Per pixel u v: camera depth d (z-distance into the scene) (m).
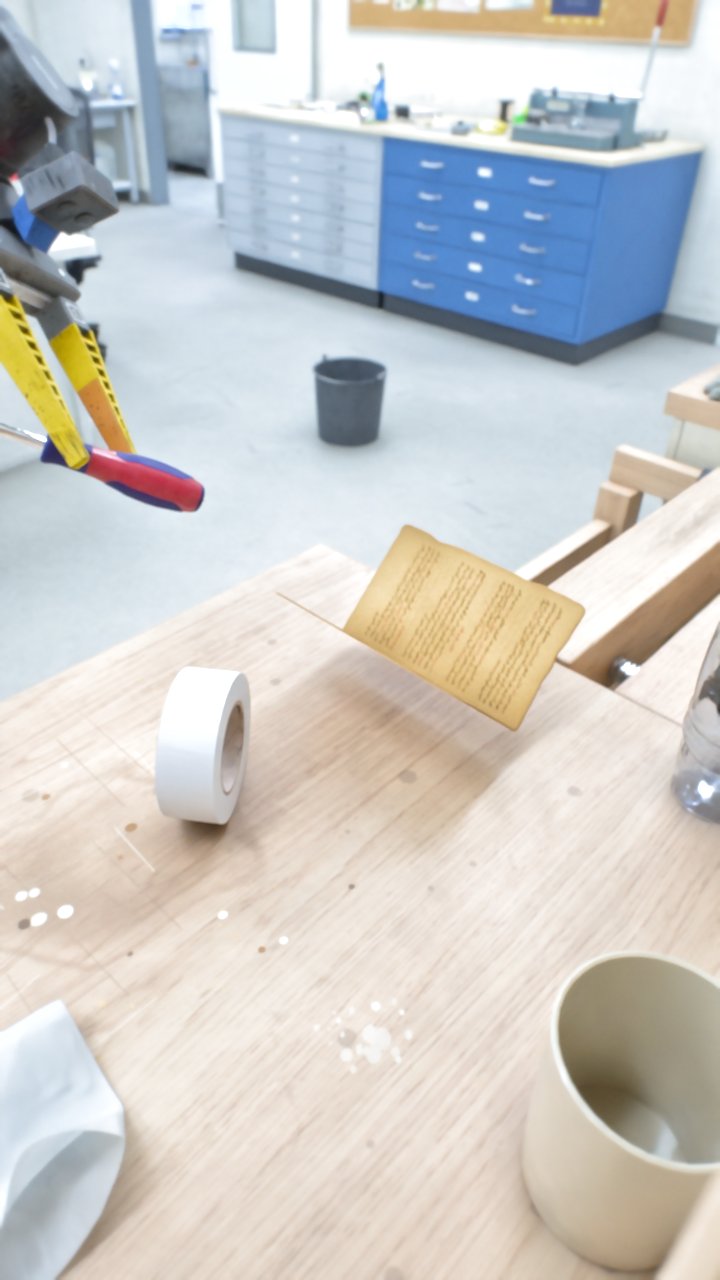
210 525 2.825
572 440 3.458
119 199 7.388
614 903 0.591
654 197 4.003
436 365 4.146
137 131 6.951
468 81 4.841
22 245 0.551
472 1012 0.524
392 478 3.139
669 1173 0.343
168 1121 0.469
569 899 0.592
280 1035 0.509
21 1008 0.519
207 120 8.046
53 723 0.723
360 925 0.572
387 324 4.663
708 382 1.438
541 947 0.562
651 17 4.069
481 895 0.593
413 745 0.712
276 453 3.290
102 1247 0.421
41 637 2.308
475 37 4.707
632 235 4.004
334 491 3.044
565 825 0.646
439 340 4.460
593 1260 0.417
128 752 0.698
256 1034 0.509
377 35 5.110
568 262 3.934
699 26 3.961
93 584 2.523
